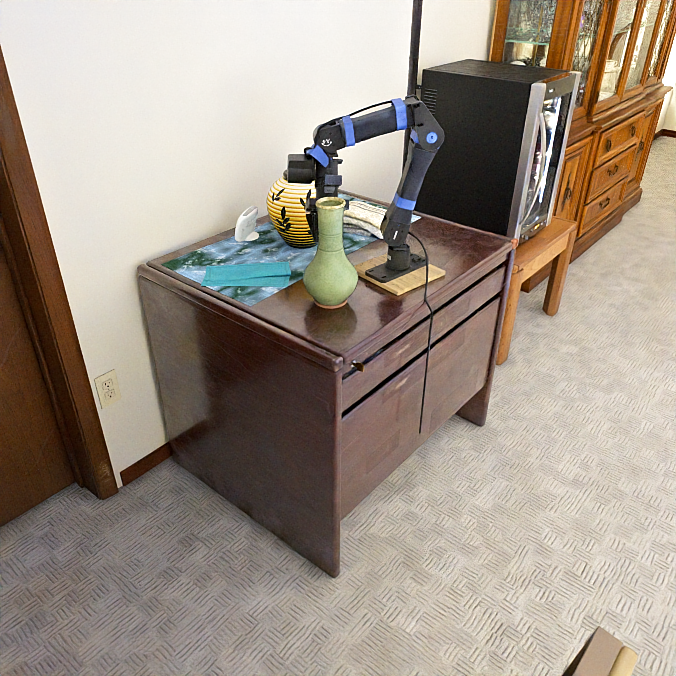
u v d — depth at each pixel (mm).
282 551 1834
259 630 1622
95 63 1488
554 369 2628
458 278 1685
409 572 1774
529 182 2367
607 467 2135
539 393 2487
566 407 2412
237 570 1778
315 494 1622
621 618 1655
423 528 1908
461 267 1738
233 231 1952
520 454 2188
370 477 1718
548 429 2301
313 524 1694
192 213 1878
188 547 1845
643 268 3457
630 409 2403
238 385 1647
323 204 1457
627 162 3748
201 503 1991
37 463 1914
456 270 1722
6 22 1311
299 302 1565
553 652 1574
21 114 1400
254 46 1835
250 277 1668
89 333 1746
